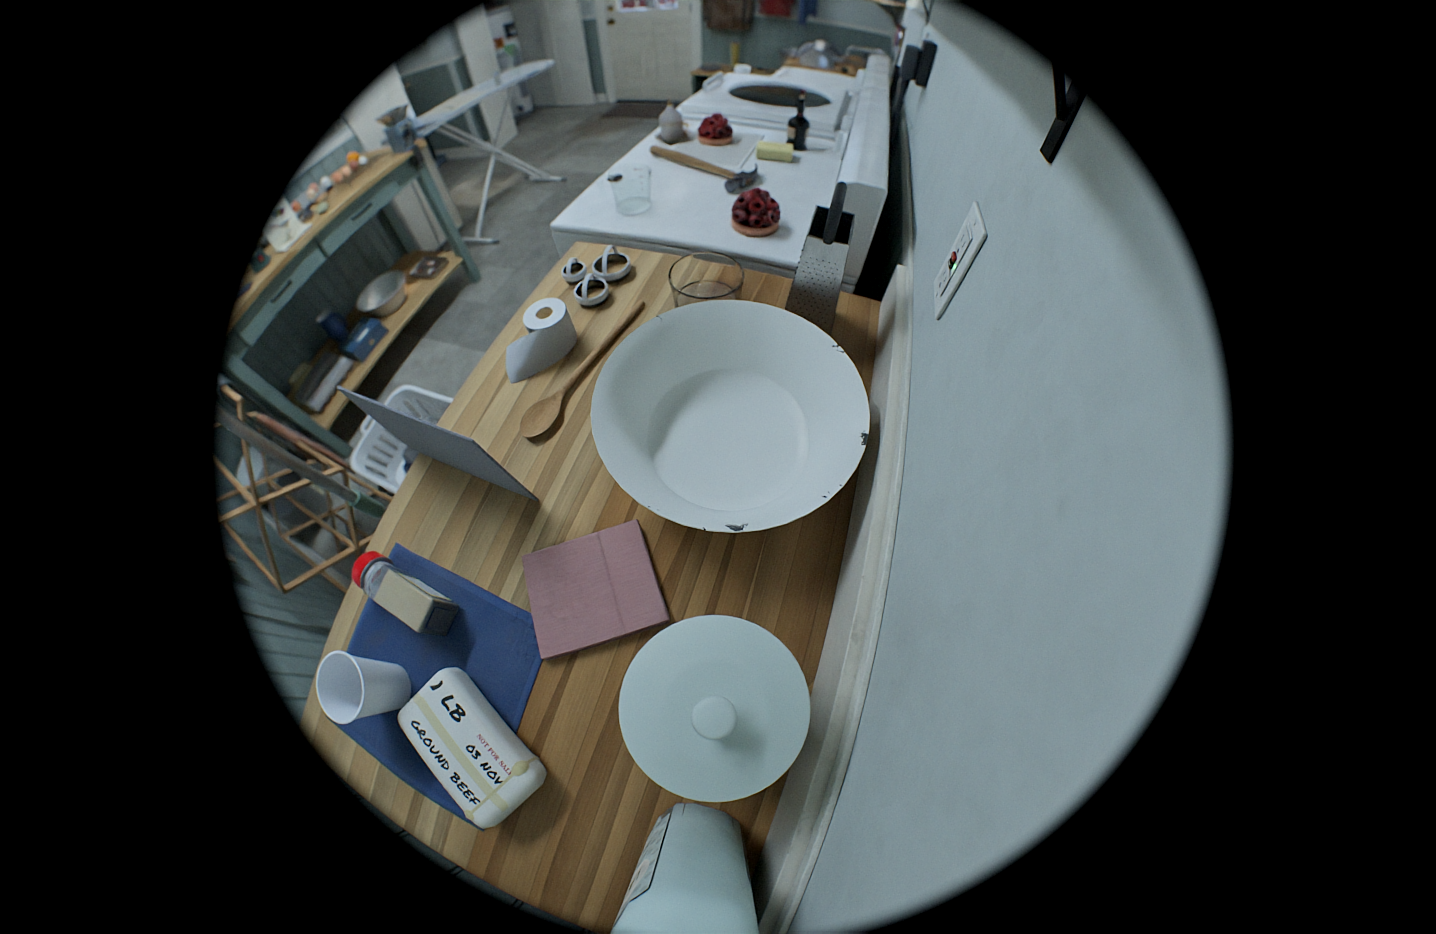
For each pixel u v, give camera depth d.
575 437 0.527
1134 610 0.093
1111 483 0.122
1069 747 0.095
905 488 0.376
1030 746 0.113
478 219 2.148
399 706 0.342
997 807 0.111
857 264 0.644
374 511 0.603
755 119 1.051
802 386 0.529
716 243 0.708
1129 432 0.117
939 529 0.276
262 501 0.539
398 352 1.774
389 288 1.718
